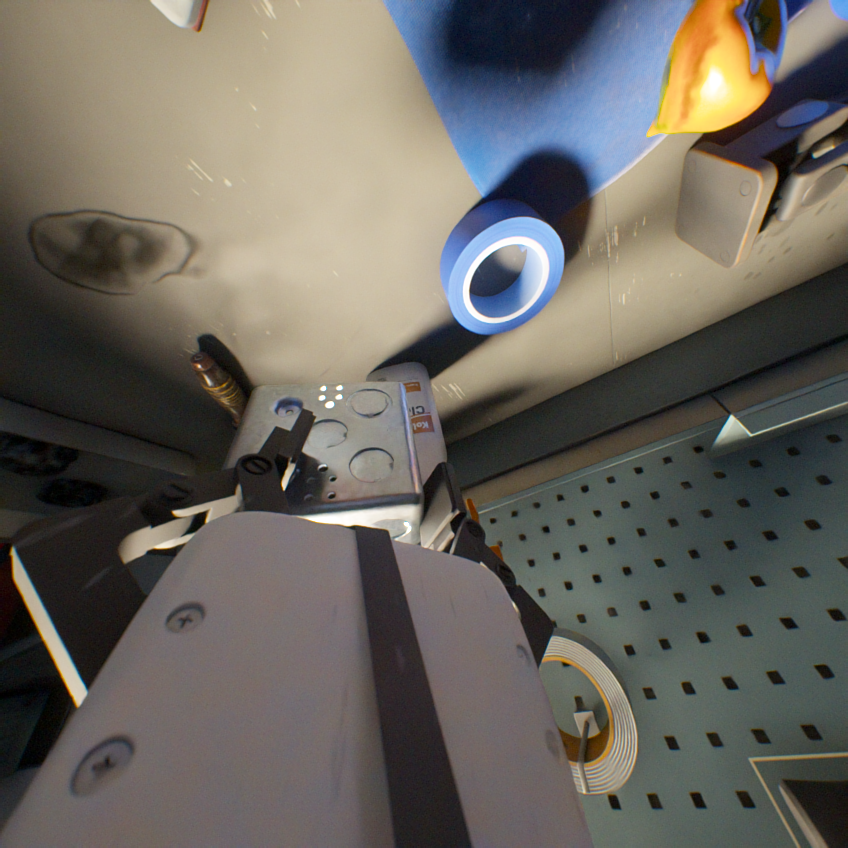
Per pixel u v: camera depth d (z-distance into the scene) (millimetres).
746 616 309
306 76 195
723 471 370
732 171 235
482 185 260
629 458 426
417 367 402
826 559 300
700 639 337
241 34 178
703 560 343
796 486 333
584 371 499
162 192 227
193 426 433
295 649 56
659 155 267
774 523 329
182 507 82
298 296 309
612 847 286
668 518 376
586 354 465
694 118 206
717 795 271
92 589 61
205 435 454
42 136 195
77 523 69
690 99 198
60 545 64
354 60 193
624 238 324
